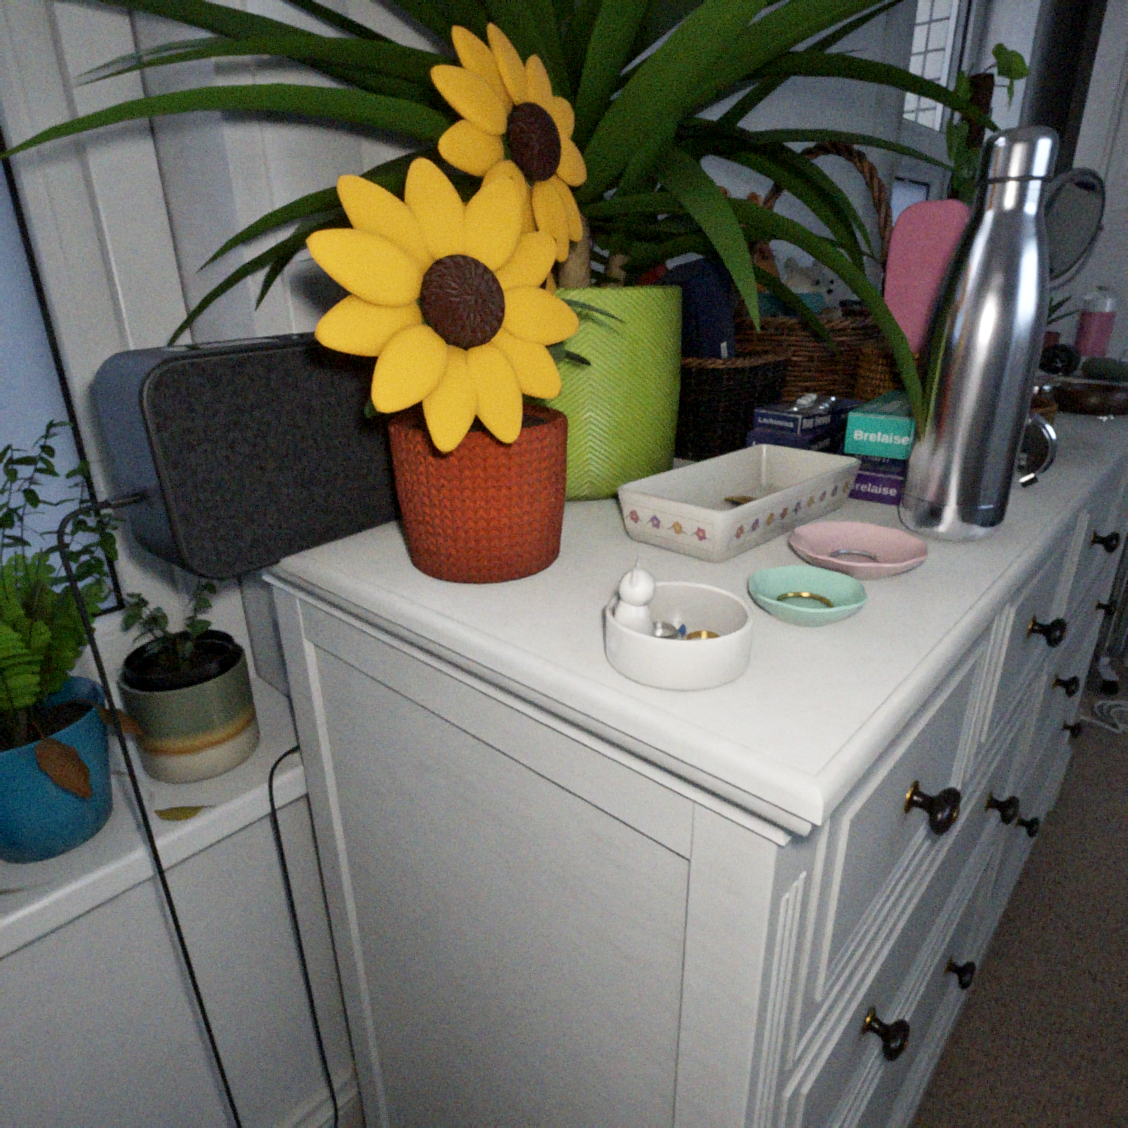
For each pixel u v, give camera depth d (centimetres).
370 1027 79.3
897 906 59.4
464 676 45.8
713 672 33.5
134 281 68.8
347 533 53.8
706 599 38.8
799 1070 47.2
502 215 36.6
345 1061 97.2
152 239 69.1
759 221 52.1
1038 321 46.2
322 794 68.5
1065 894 143.7
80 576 63.0
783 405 69.4
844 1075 59.6
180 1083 79.0
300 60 54.6
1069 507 60.3
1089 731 194.3
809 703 32.8
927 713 49.9
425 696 50.8
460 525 43.9
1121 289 208.7
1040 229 45.1
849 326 82.7
